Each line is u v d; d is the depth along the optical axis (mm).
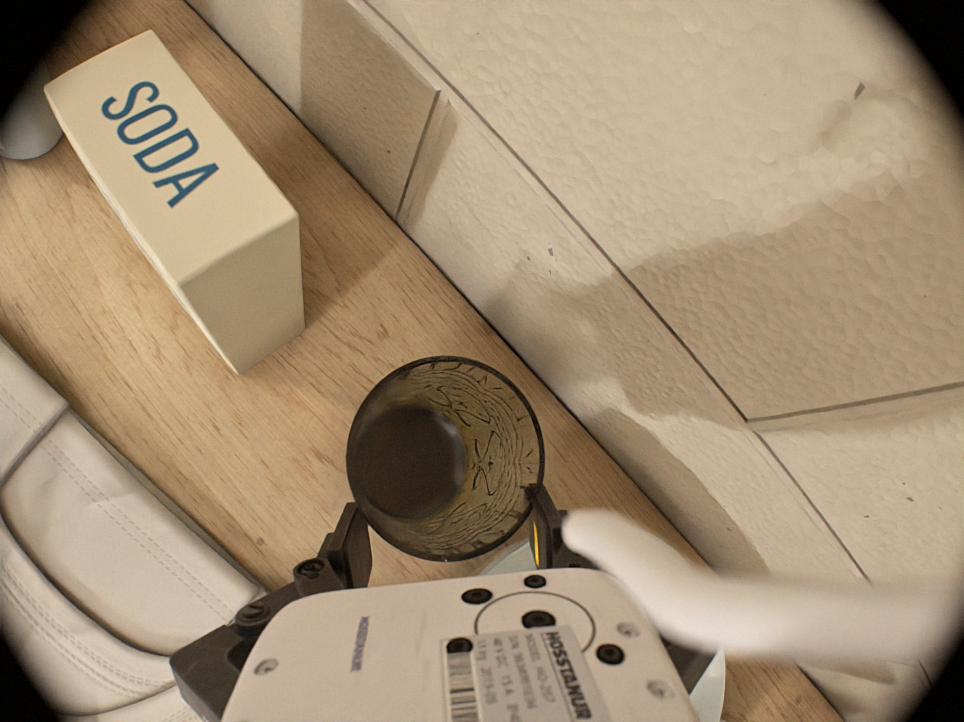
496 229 242
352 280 286
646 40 129
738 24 110
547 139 181
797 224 136
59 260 232
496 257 258
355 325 281
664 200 164
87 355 229
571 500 304
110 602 207
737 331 181
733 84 122
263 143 284
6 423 200
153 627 211
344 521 177
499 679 90
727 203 148
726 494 260
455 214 257
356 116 256
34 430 206
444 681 90
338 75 240
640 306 209
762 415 201
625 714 81
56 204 236
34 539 200
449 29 173
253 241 145
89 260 238
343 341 276
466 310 307
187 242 137
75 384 224
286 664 99
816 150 118
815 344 159
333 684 91
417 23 181
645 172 162
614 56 140
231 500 240
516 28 155
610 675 90
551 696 85
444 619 111
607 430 305
